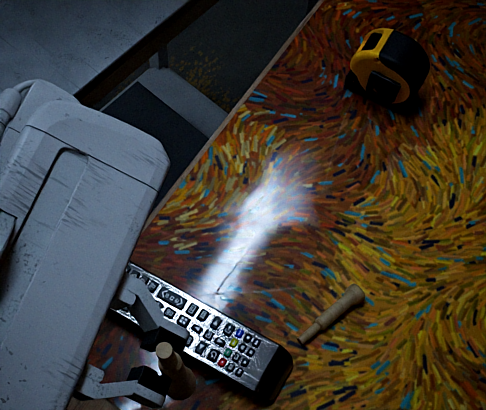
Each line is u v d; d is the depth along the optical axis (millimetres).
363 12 880
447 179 789
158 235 750
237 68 1942
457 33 873
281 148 797
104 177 394
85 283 376
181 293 703
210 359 676
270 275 737
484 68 853
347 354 706
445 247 756
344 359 704
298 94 827
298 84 833
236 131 804
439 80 843
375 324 719
